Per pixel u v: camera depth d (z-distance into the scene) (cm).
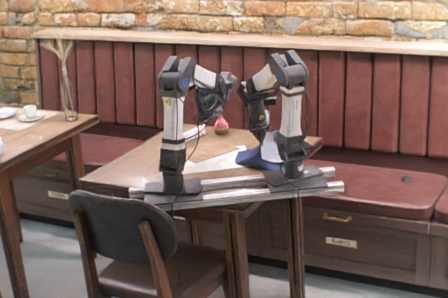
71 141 368.2
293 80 252.4
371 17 362.9
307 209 340.2
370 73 356.9
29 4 460.2
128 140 421.9
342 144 371.4
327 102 369.0
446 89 340.6
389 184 338.0
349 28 369.1
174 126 259.8
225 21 401.5
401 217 319.8
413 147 353.3
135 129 430.5
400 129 355.3
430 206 316.6
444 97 341.7
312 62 368.9
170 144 261.3
